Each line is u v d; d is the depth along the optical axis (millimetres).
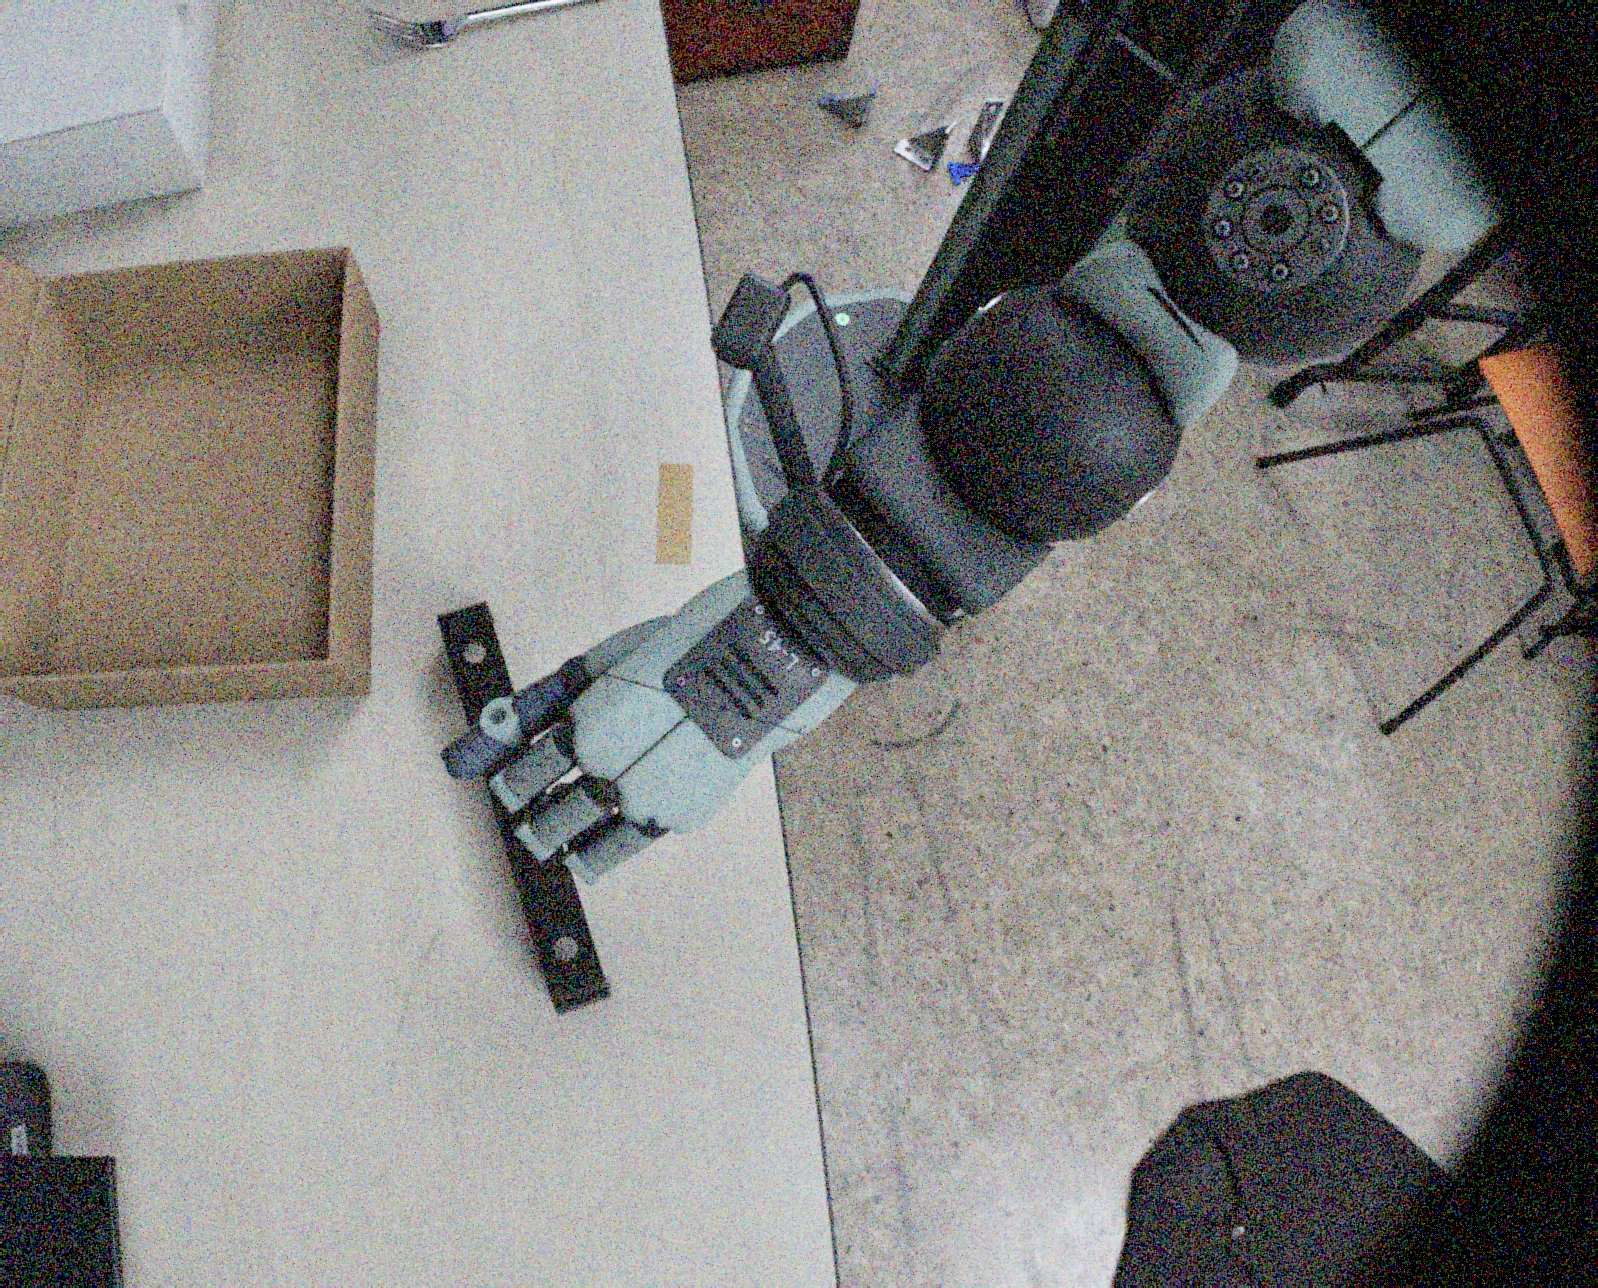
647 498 474
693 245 519
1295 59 145
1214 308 178
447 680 446
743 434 1214
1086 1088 1217
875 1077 1222
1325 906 1288
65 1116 386
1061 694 1375
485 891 419
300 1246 374
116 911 413
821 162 1649
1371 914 1284
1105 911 1286
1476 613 1427
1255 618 1415
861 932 1275
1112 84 694
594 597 459
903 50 1741
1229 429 1511
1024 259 911
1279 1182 1162
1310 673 1391
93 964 406
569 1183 385
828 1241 379
